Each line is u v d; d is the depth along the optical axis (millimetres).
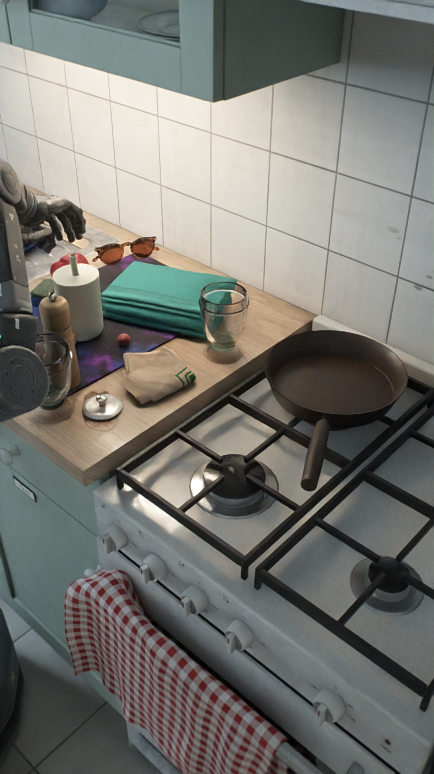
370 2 649
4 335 1027
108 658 1269
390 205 1259
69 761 1677
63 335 1225
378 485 1131
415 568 1045
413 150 1184
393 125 1188
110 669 1293
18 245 1091
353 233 1338
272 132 1360
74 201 1890
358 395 1280
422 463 1214
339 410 1247
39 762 1675
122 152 1674
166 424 1251
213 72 1001
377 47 1147
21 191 1133
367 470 1142
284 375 1324
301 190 1375
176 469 1201
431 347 1334
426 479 1185
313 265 1438
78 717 1759
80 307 1351
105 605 1156
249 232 1515
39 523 1483
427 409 1324
